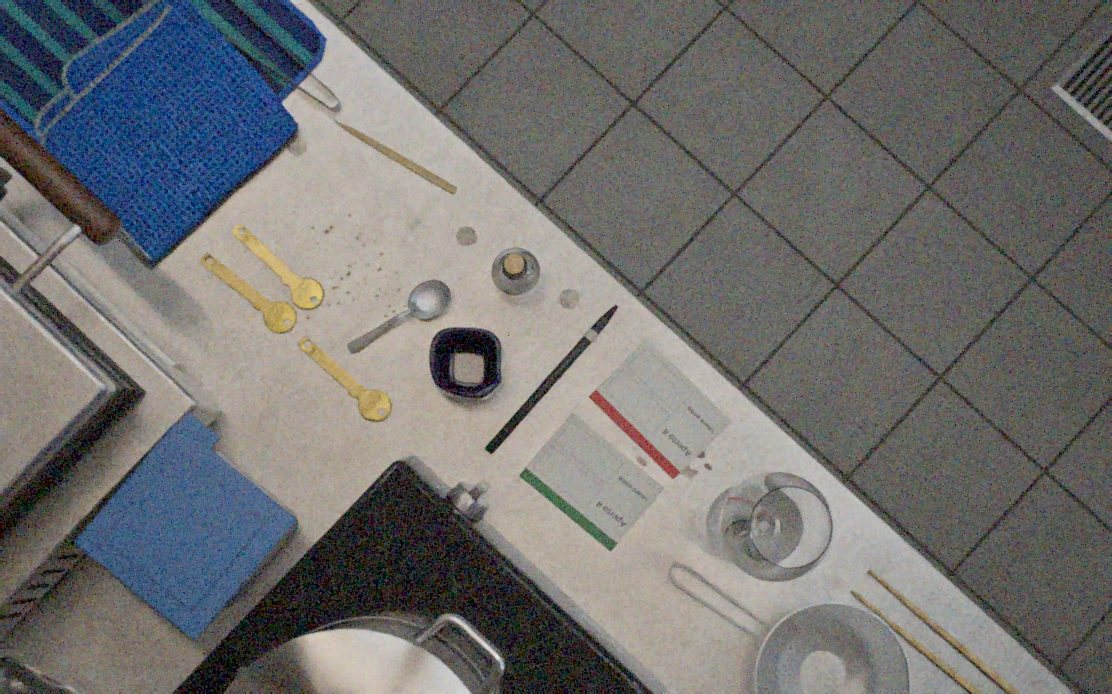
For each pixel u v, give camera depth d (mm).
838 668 1238
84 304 1165
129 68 1268
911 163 2190
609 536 1246
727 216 2184
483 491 1198
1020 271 2176
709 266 2178
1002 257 2178
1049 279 2175
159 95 1266
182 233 1261
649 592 1244
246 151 1261
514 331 1263
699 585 1244
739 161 2191
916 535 2143
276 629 1177
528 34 2209
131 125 1264
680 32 2208
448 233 1271
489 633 1177
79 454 1146
